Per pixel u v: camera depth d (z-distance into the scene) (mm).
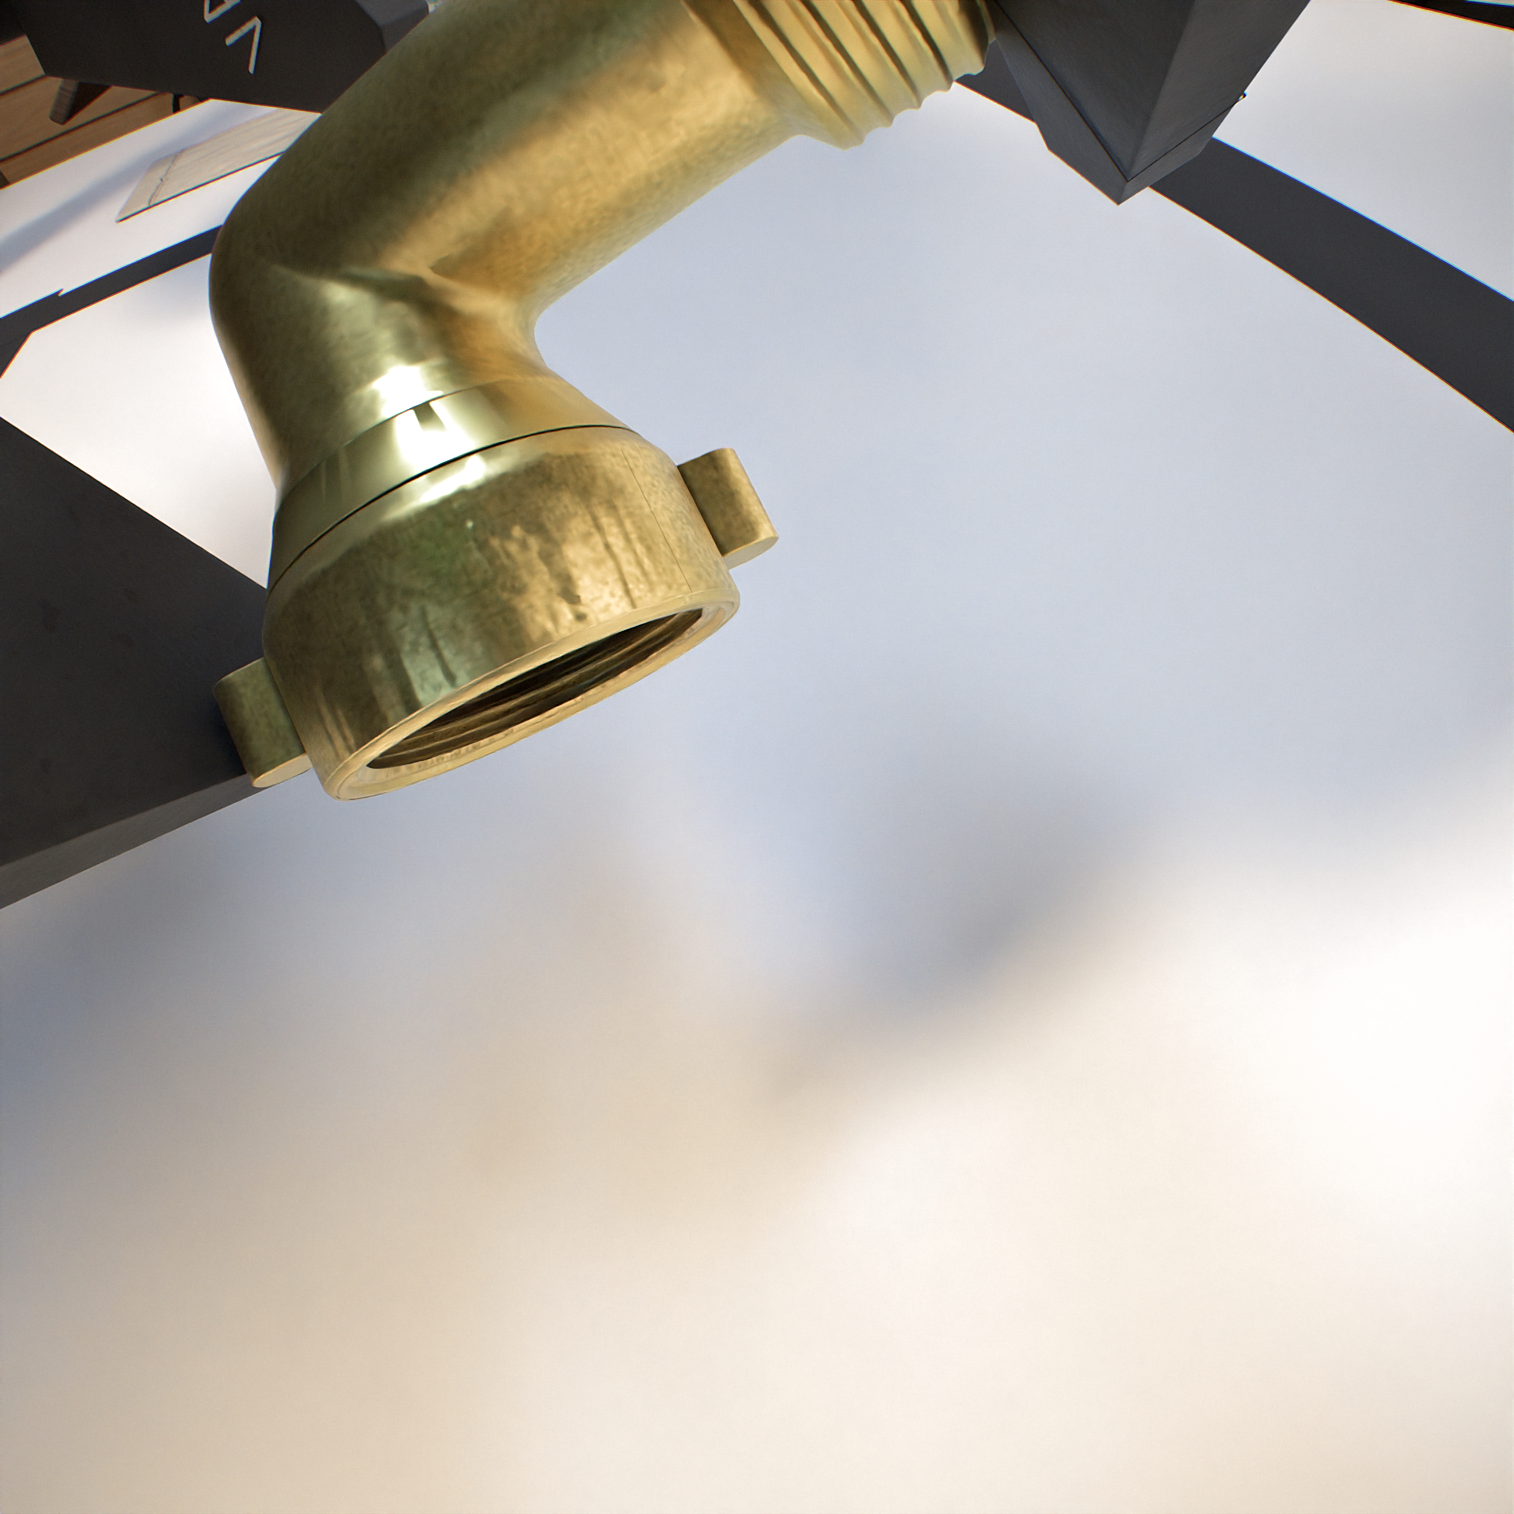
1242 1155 83
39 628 57
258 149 412
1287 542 130
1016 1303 79
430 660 56
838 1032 99
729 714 128
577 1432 78
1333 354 157
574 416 62
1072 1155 86
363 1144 99
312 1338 87
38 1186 101
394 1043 106
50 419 250
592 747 129
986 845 109
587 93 54
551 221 60
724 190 247
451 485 56
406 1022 108
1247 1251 78
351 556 56
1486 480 131
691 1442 76
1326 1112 83
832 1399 77
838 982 102
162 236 354
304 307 61
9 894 54
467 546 56
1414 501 131
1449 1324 70
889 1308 81
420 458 57
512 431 59
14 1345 89
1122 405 156
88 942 124
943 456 155
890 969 102
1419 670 112
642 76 53
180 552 72
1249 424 148
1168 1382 72
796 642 134
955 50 53
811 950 105
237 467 200
